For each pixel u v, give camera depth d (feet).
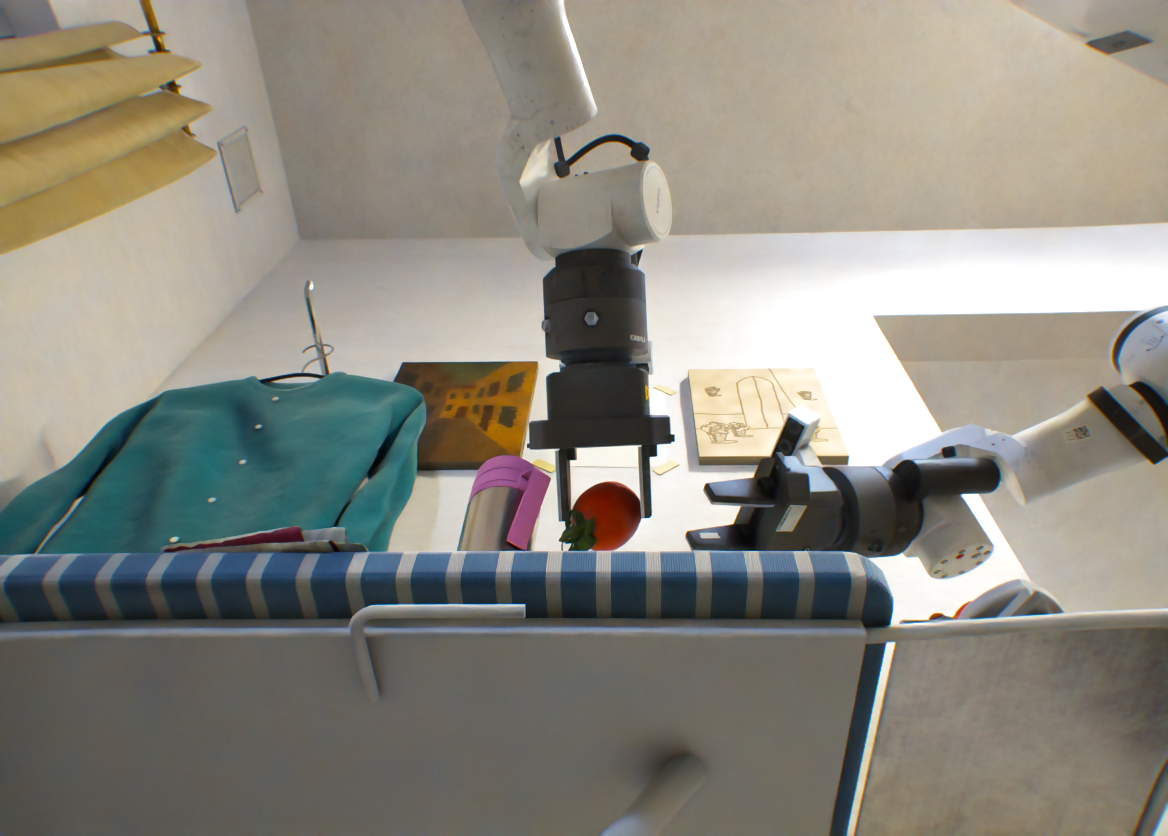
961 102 7.003
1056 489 2.649
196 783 1.923
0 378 4.137
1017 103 7.000
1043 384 8.347
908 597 3.650
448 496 4.353
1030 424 8.589
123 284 5.084
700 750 1.821
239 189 6.553
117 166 4.417
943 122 7.087
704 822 1.952
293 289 6.770
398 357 5.712
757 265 6.973
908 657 1.798
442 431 4.779
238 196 6.534
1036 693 1.842
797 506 2.417
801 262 7.001
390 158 7.366
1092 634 1.747
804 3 6.652
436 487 4.423
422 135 7.256
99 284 4.862
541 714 1.775
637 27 6.770
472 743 1.830
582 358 2.284
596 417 2.278
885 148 7.207
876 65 6.871
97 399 4.830
